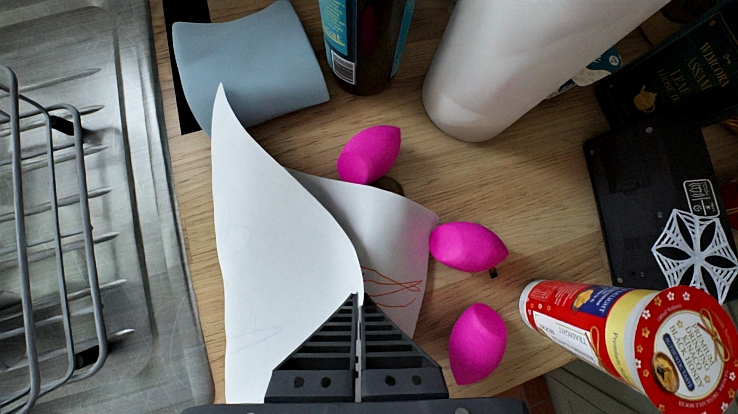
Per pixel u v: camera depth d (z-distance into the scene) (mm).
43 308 202
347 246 172
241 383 165
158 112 230
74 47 243
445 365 213
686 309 121
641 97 226
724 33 164
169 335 200
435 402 93
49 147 200
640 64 220
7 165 219
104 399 189
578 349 159
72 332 201
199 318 206
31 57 238
